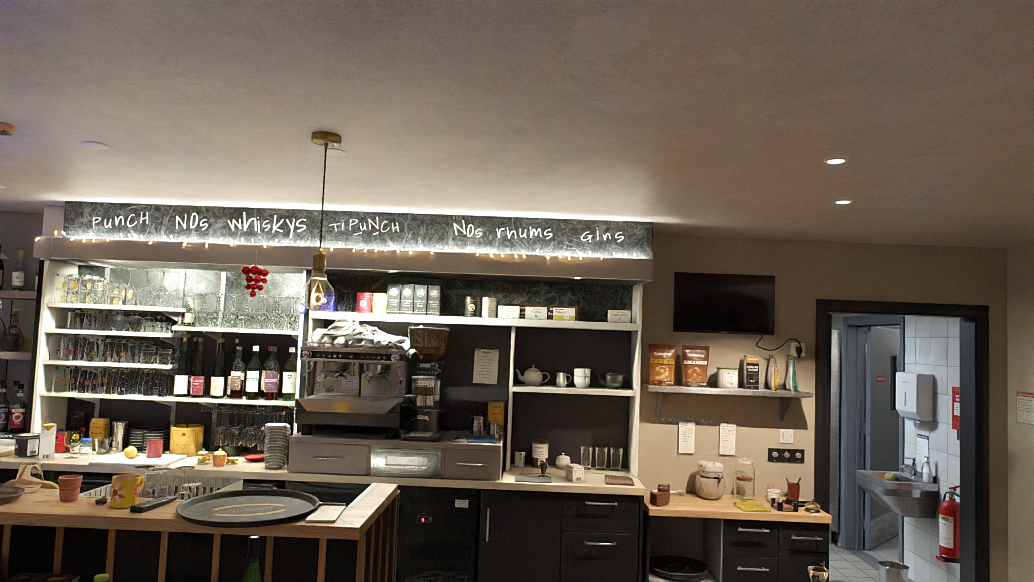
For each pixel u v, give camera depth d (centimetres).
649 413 428.9
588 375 414.6
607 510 372.7
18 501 239.6
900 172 260.3
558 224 387.1
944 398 491.1
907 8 136.1
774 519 379.6
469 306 410.3
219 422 431.7
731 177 278.1
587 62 168.7
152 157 282.3
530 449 428.1
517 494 373.9
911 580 522.6
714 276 428.0
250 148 262.1
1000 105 186.8
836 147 231.4
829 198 309.7
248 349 434.3
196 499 244.4
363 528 230.1
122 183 337.6
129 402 433.2
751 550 381.2
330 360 384.2
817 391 426.6
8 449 395.4
